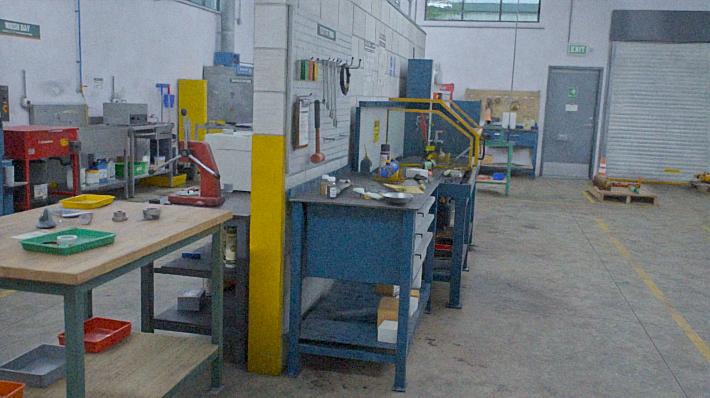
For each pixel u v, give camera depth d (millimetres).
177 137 10639
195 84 10427
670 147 12123
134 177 8333
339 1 3942
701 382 3414
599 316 4414
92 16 8226
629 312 4527
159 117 10029
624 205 9429
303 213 3200
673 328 4235
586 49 12202
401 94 6669
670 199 10254
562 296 4837
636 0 11954
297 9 3093
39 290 1970
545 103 12534
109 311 4109
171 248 2518
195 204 3402
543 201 9486
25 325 3814
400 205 3085
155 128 8692
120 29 8844
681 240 7086
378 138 5111
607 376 3440
